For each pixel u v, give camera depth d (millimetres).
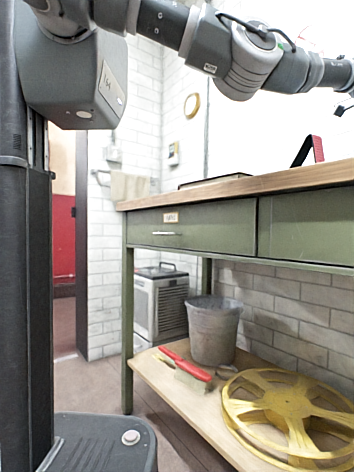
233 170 1263
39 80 477
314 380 867
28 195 516
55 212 2894
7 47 484
